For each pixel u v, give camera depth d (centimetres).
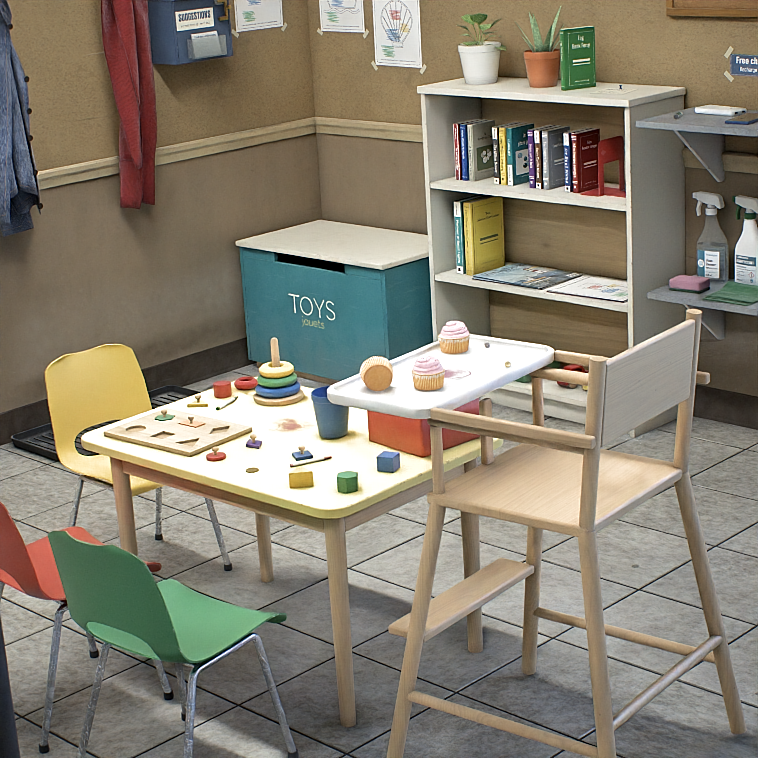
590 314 527.9
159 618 294.0
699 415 508.2
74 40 516.7
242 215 578.4
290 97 585.4
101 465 409.4
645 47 489.1
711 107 466.8
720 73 473.3
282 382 378.5
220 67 560.4
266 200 585.3
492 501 295.0
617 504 290.2
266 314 574.3
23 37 503.2
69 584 306.7
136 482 393.3
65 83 516.9
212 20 538.0
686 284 474.8
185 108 552.6
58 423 409.0
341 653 331.4
